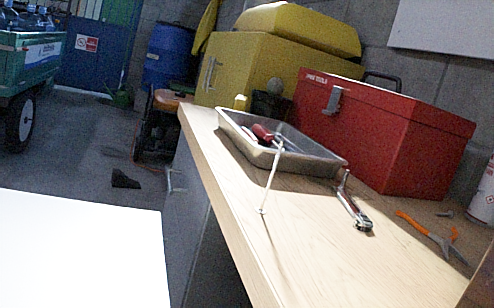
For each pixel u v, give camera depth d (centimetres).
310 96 87.4
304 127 88.0
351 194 55.9
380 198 58.3
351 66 113.0
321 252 34.2
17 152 218.2
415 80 92.1
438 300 30.0
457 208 66.6
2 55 161.7
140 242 48.7
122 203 199.3
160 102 258.5
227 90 123.9
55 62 256.1
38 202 49.7
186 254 64.5
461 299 28.0
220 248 58.8
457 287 33.4
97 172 228.8
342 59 111.2
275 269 29.1
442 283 33.6
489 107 68.7
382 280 31.5
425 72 88.8
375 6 114.0
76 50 426.3
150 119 257.0
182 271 65.6
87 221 49.4
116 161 257.2
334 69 111.6
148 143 268.0
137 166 260.0
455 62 79.3
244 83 106.4
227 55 133.3
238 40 122.0
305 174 58.6
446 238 47.4
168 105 259.2
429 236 45.8
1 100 169.3
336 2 140.0
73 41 421.1
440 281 33.9
